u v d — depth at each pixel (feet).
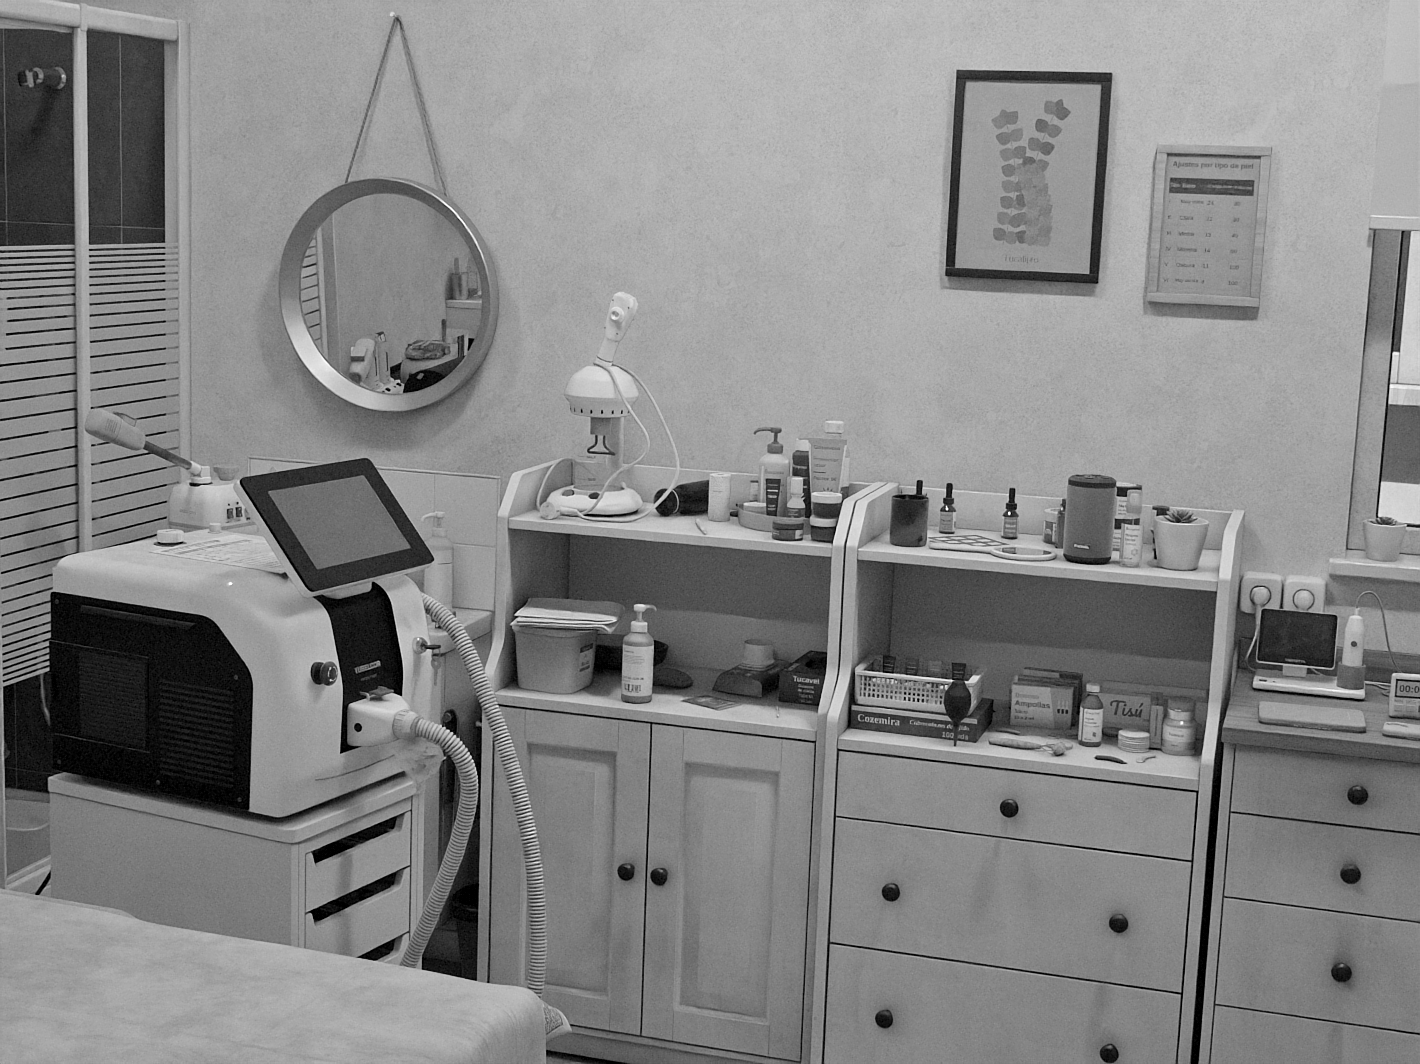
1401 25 12.427
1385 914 11.745
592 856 13.343
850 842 12.680
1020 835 12.354
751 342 13.967
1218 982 12.086
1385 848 11.692
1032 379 13.441
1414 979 11.749
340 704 10.552
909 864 12.587
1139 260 13.132
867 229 13.622
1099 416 13.347
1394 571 12.851
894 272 13.609
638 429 14.297
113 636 10.679
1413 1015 11.780
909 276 13.584
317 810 10.662
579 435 14.433
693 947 13.233
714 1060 13.347
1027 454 13.521
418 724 10.646
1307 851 11.824
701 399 14.131
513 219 14.349
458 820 10.760
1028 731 12.916
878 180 13.553
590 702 13.229
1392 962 11.772
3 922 9.045
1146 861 12.150
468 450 14.701
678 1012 13.317
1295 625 12.706
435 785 14.202
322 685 10.411
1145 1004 12.276
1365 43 12.551
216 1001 8.262
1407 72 12.455
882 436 13.792
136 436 13.541
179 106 14.847
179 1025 8.036
